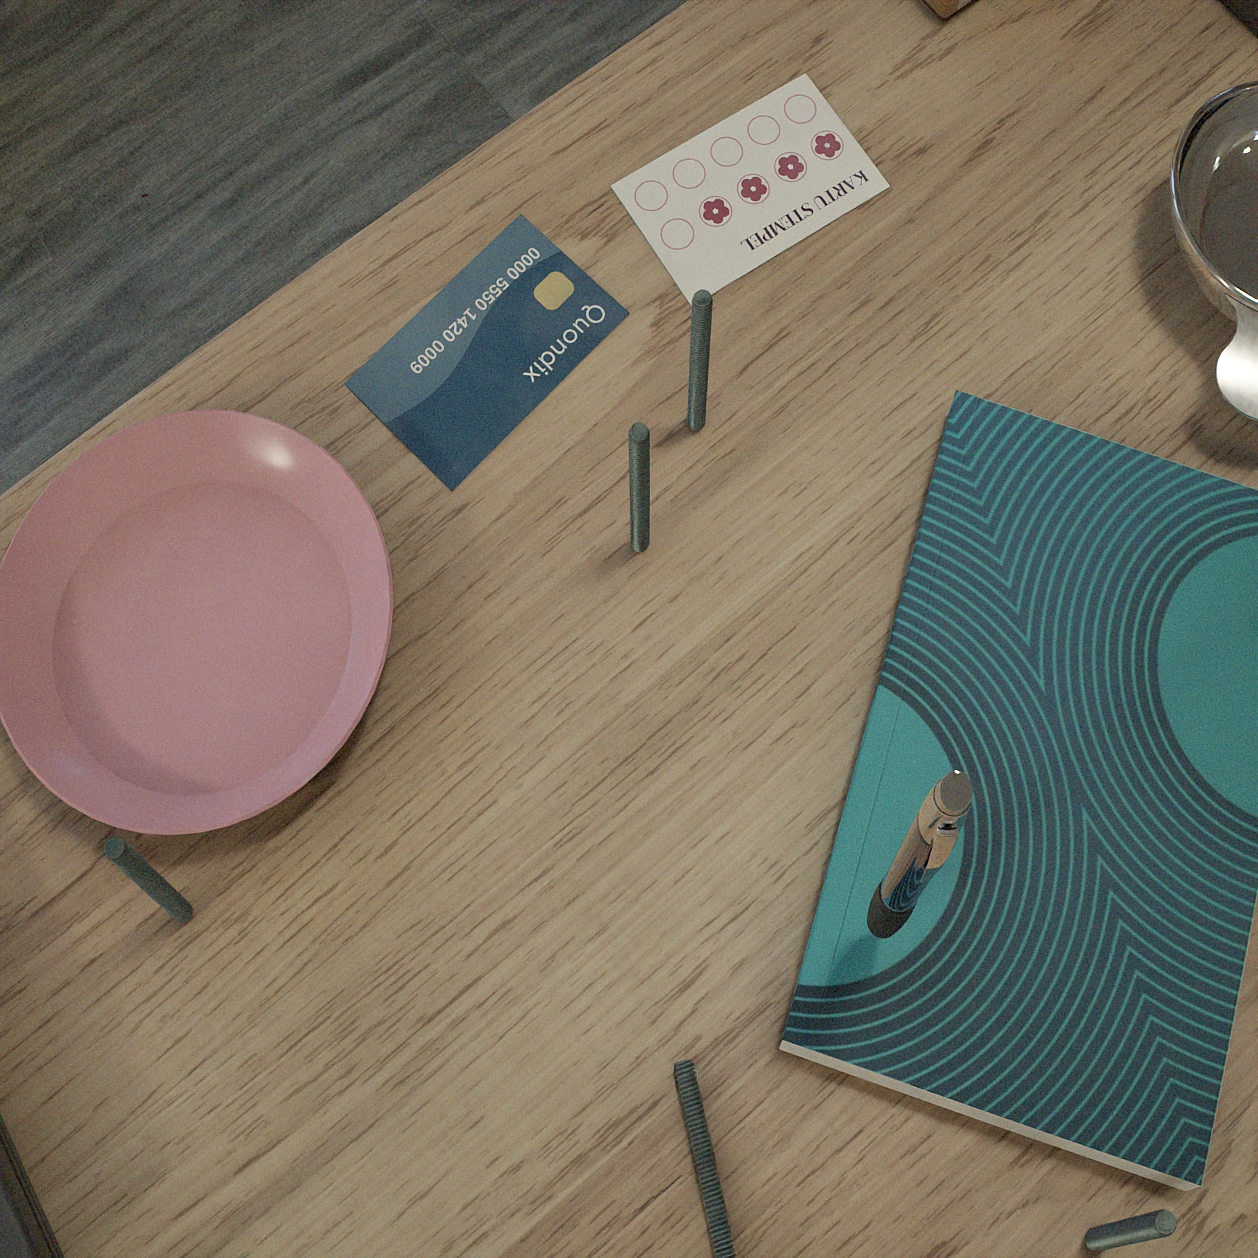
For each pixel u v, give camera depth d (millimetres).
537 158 594
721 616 537
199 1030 492
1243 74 610
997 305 575
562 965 500
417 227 584
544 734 523
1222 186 583
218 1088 487
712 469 554
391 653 532
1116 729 509
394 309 573
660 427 559
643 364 566
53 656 526
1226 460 557
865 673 531
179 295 1612
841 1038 478
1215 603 523
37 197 1649
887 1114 486
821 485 552
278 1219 475
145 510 543
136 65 1703
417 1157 481
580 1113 486
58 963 498
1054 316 574
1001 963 486
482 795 517
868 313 574
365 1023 493
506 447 556
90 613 531
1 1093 485
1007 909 491
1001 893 492
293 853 510
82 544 537
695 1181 480
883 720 510
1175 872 495
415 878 508
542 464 554
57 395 1575
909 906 432
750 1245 474
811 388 564
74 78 1698
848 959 486
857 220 586
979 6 618
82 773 507
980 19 616
